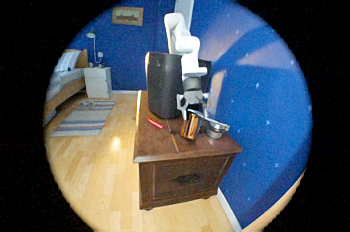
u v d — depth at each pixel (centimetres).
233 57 68.0
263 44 47.9
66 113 155.4
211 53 90.8
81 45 193.1
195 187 67.3
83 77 200.6
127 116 172.6
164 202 65.8
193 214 71.3
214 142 58.1
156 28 215.8
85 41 192.0
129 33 208.5
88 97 214.8
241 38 60.3
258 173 53.2
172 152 48.0
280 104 43.4
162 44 224.2
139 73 251.9
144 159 43.8
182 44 46.1
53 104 119.4
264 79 49.8
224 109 78.4
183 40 45.5
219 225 66.3
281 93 42.7
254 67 54.4
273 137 46.6
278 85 43.7
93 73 193.4
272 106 46.9
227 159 60.1
